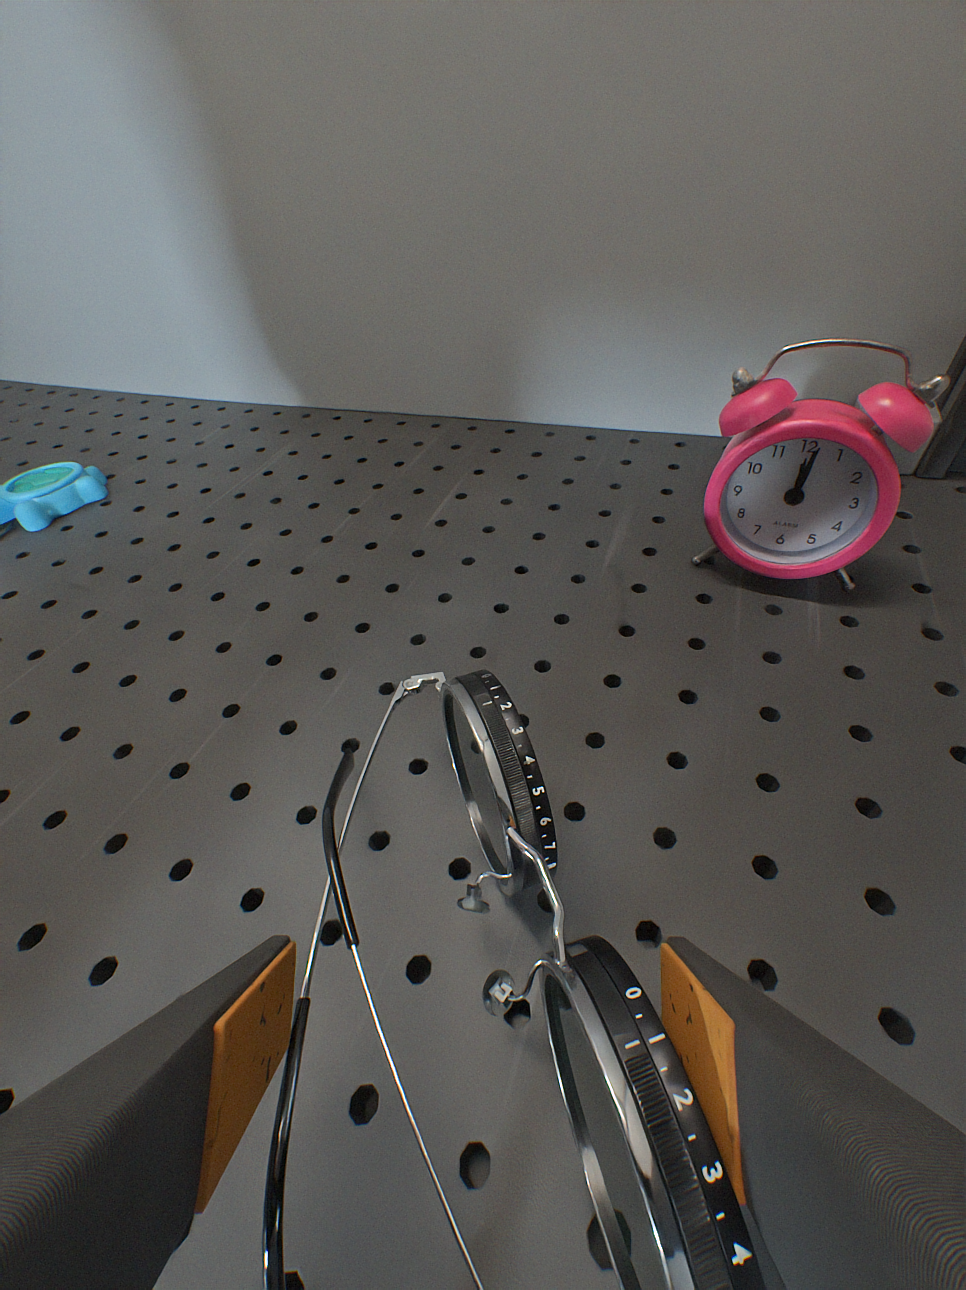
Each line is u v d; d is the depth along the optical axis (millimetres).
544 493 275
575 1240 98
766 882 136
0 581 261
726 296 255
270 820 160
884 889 132
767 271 244
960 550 216
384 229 286
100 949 139
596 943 93
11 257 385
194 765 176
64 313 403
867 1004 117
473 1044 118
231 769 174
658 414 303
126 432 379
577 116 231
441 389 338
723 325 263
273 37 251
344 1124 111
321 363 355
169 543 273
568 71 224
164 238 334
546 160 244
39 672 214
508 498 275
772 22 199
